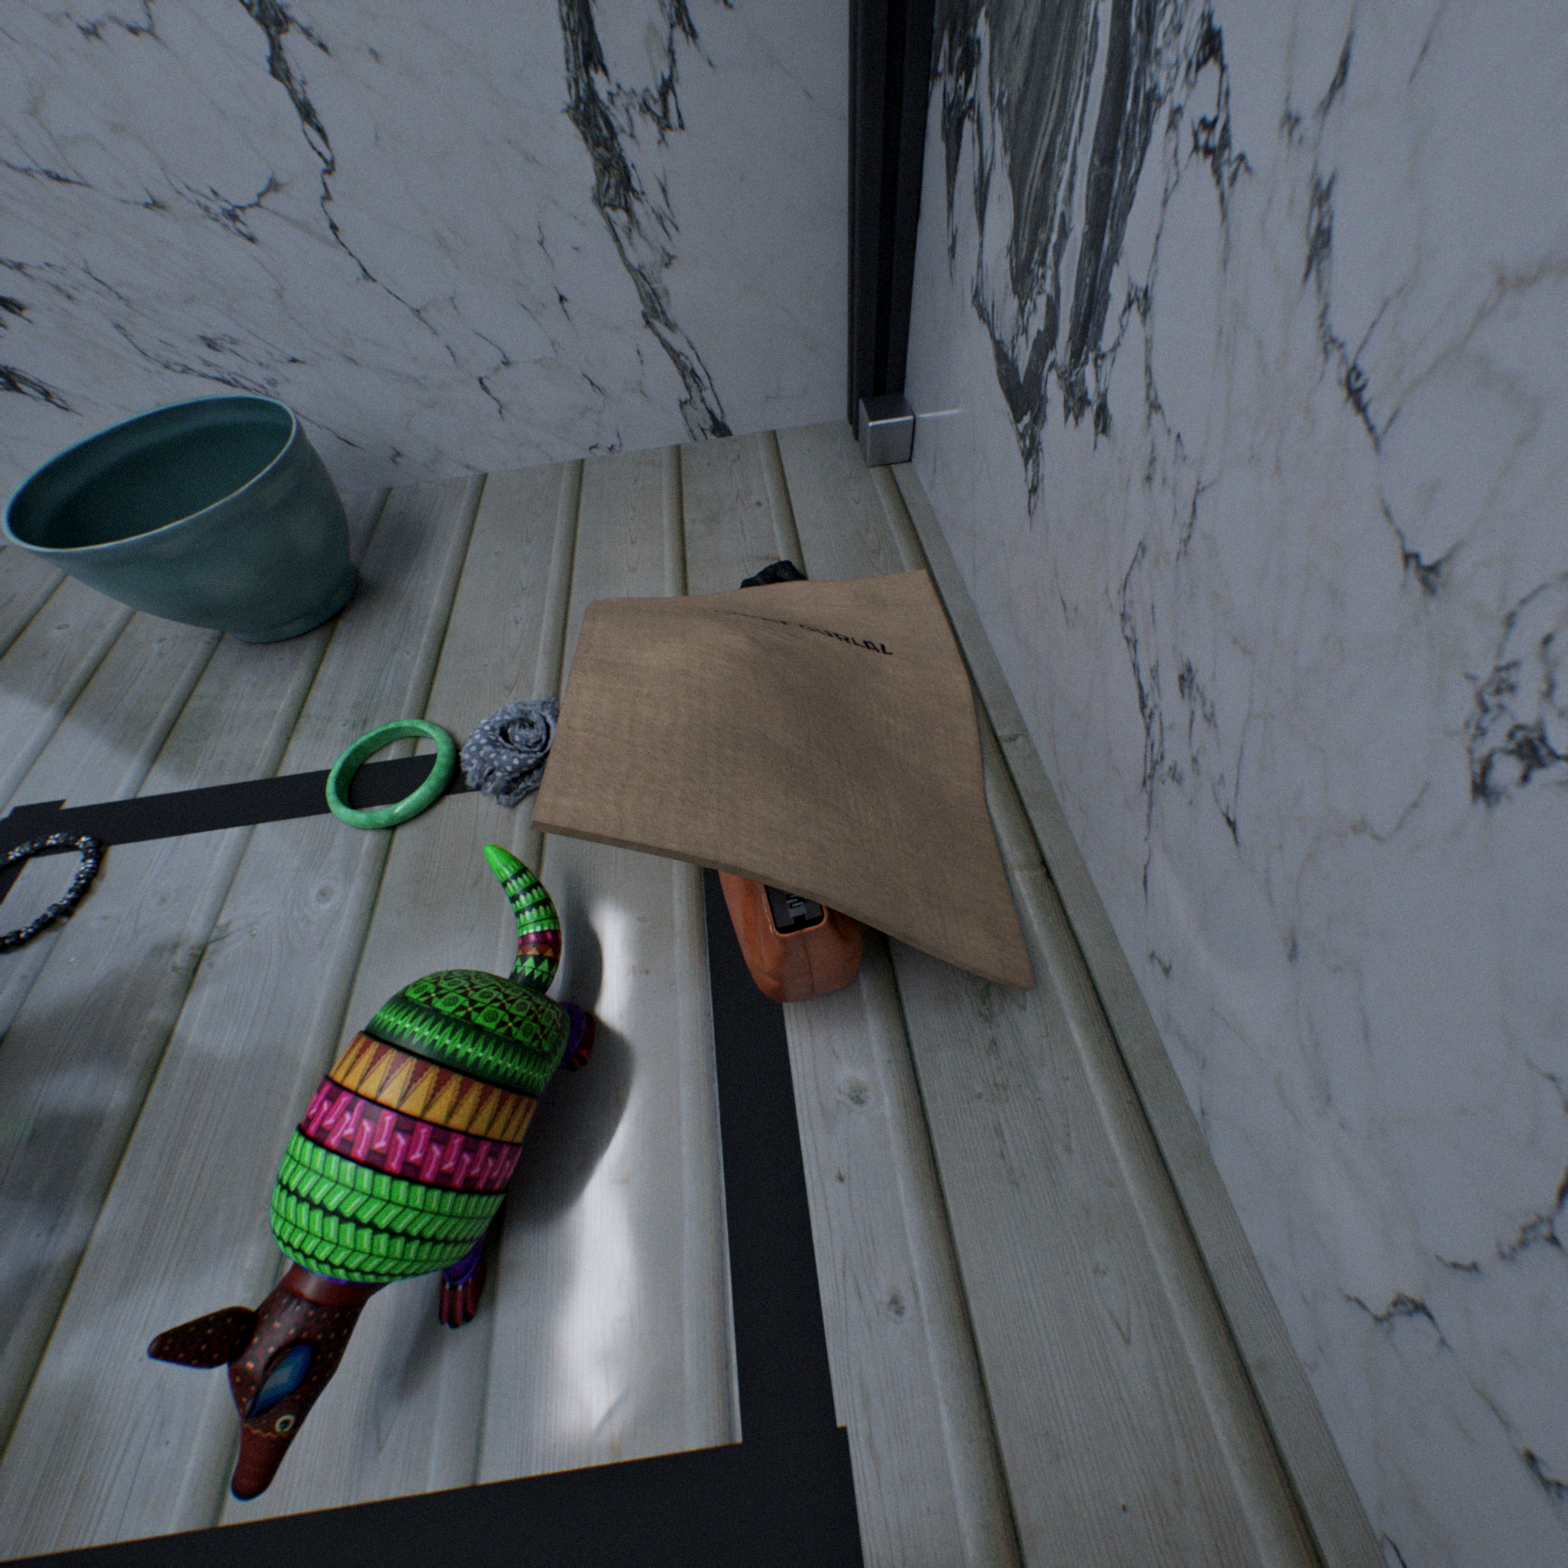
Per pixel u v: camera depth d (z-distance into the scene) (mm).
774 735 204
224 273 387
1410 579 125
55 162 339
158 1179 247
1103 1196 220
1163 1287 206
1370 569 133
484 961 286
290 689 394
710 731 185
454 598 431
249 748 369
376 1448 199
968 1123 236
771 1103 244
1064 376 243
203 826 340
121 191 351
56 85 316
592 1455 195
